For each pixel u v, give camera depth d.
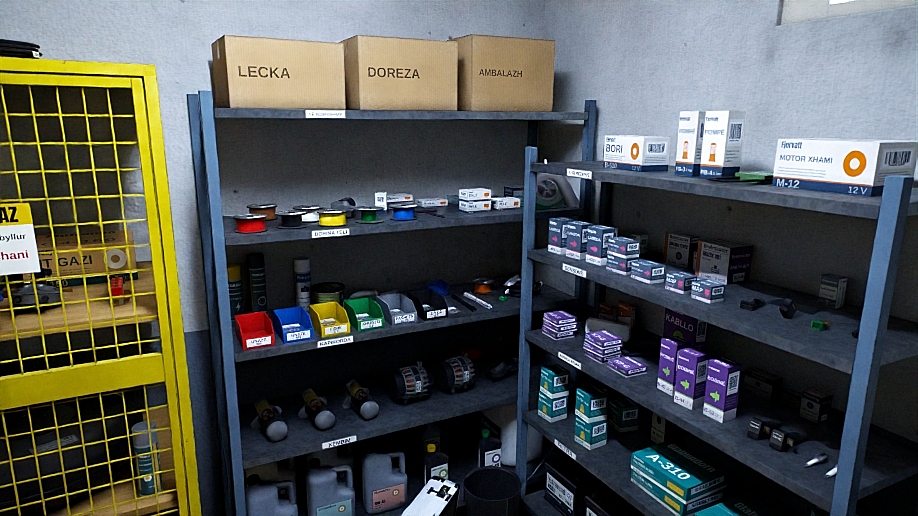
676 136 2.221
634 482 2.077
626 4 2.376
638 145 1.955
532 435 2.879
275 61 1.975
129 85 1.512
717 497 1.948
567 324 2.386
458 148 2.773
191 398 2.450
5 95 1.982
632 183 1.854
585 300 2.779
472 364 2.652
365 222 2.210
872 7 1.632
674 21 2.180
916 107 1.547
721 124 1.688
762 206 1.946
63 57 2.031
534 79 2.438
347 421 2.416
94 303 1.757
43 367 2.189
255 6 2.264
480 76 2.329
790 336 1.476
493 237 2.962
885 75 1.601
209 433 2.513
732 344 2.099
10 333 1.540
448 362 2.635
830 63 1.720
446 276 2.884
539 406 2.531
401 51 2.164
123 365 1.638
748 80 1.946
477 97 2.341
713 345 2.170
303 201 2.494
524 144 2.934
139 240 2.245
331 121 2.480
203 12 2.190
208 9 2.195
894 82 1.585
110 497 1.826
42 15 1.984
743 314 1.636
